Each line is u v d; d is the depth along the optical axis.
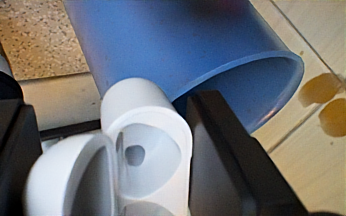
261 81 0.231
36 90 0.348
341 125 0.263
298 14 0.281
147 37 0.162
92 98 0.405
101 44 0.183
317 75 0.275
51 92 0.362
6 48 0.277
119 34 0.173
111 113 0.075
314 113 0.285
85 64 0.338
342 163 0.270
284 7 0.292
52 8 0.265
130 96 0.076
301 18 0.279
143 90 0.079
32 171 0.056
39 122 0.397
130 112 0.069
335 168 0.276
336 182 0.278
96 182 0.070
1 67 0.178
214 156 0.060
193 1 0.166
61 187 0.052
